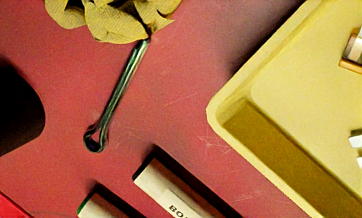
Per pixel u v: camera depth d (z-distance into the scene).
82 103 0.252
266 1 0.193
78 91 0.249
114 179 0.268
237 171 0.235
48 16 0.235
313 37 0.189
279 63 0.199
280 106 0.208
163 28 0.215
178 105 0.230
